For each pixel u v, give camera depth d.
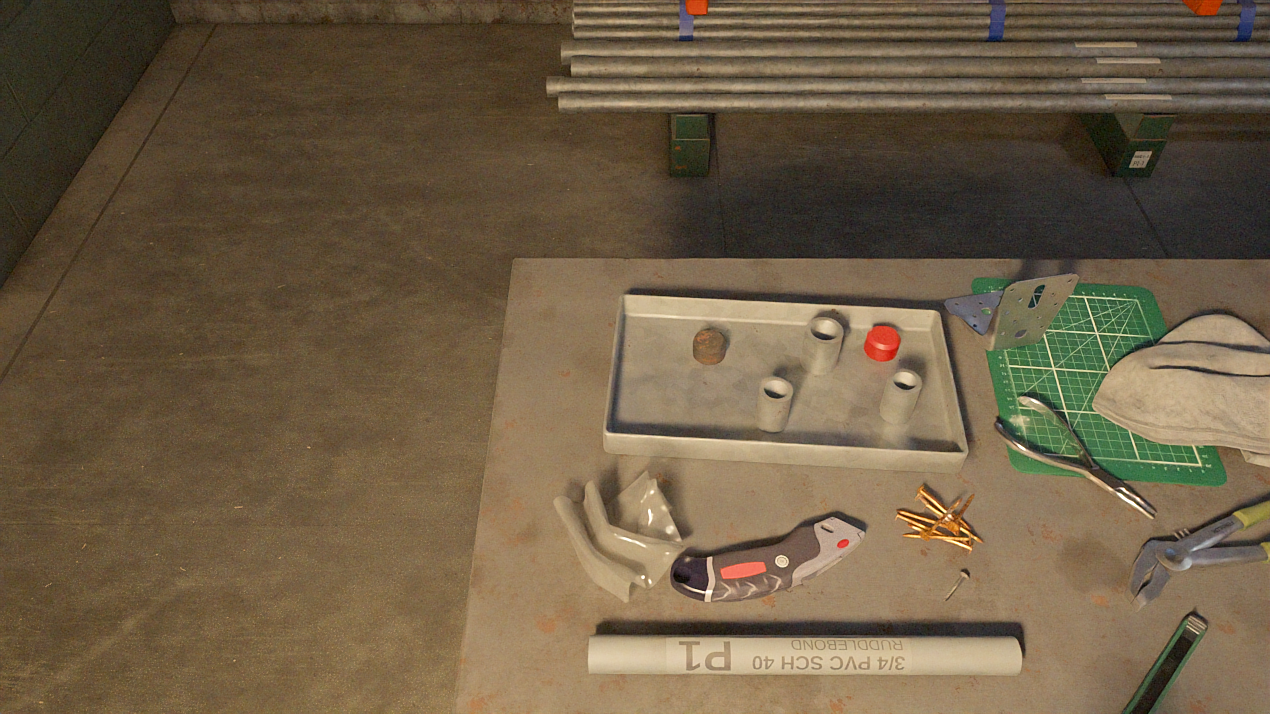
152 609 1.676
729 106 2.488
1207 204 2.446
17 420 1.967
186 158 2.589
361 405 1.993
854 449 0.780
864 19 2.685
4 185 2.250
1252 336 0.890
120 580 1.715
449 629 1.650
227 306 2.195
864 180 2.517
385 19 3.078
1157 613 0.710
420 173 2.540
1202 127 2.681
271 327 2.149
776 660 0.660
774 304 0.897
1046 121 2.703
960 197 2.467
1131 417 0.826
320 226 2.391
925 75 2.594
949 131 2.670
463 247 2.336
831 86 2.538
